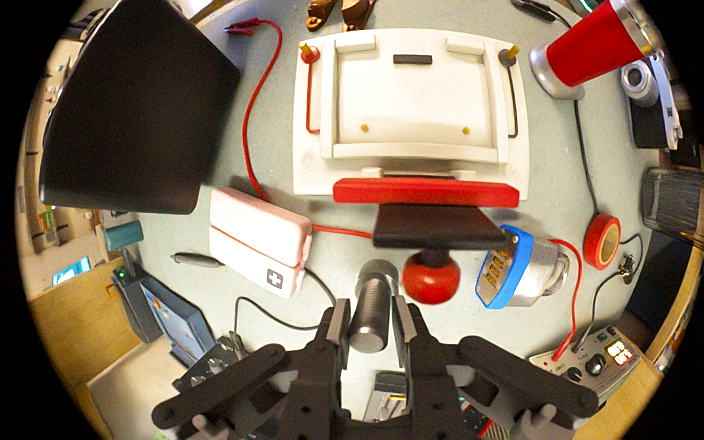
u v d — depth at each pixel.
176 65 0.065
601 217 0.084
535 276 0.089
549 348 0.122
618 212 0.083
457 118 0.096
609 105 0.067
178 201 0.102
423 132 0.101
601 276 0.097
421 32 0.087
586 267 0.102
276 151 0.135
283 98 0.127
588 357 0.072
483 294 0.109
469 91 0.091
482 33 0.090
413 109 0.099
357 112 0.105
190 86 0.083
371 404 0.142
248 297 0.170
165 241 0.193
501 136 0.086
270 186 0.141
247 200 0.129
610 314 0.095
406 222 0.050
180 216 0.173
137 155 0.062
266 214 0.121
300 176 0.118
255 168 0.141
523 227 0.113
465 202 0.058
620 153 0.072
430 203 0.060
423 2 0.092
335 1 0.093
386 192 0.061
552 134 0.095
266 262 0.128
